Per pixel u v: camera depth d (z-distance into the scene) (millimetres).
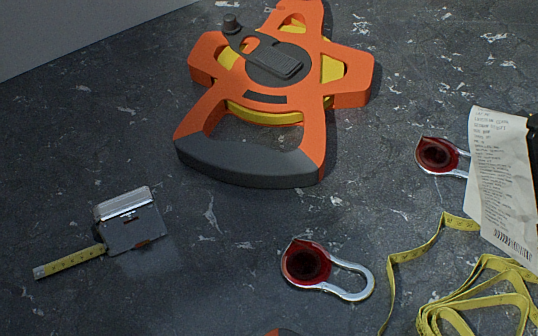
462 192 581
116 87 712
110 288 551
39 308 543
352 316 515
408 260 542
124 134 665
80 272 563
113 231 540
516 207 407
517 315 499
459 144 617
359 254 551
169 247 572
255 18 766
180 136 621
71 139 668
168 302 538
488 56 692
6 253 583
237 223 583
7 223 605
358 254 551
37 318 537
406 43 716
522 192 393
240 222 583
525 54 690
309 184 597
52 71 741
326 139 636
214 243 571
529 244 413
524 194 393
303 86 649
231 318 523
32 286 558
